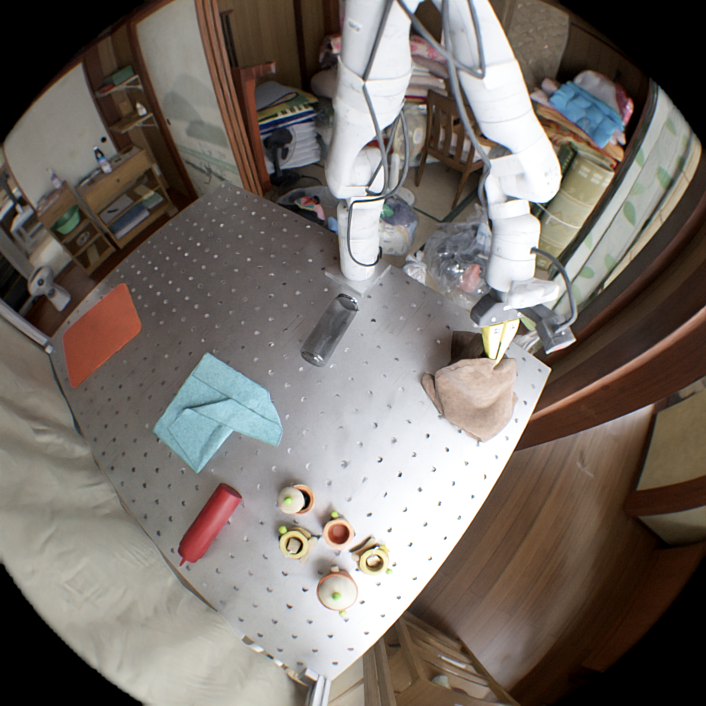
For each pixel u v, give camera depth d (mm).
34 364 591
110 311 756
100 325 736
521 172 286
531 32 1262
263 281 781
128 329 726
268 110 1800
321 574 492
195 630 348
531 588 1057
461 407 599
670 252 413
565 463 1317
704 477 646
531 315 381
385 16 163
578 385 648
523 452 1358
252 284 778
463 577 1119
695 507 645
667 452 1055
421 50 1508
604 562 1050
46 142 1101
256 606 463
